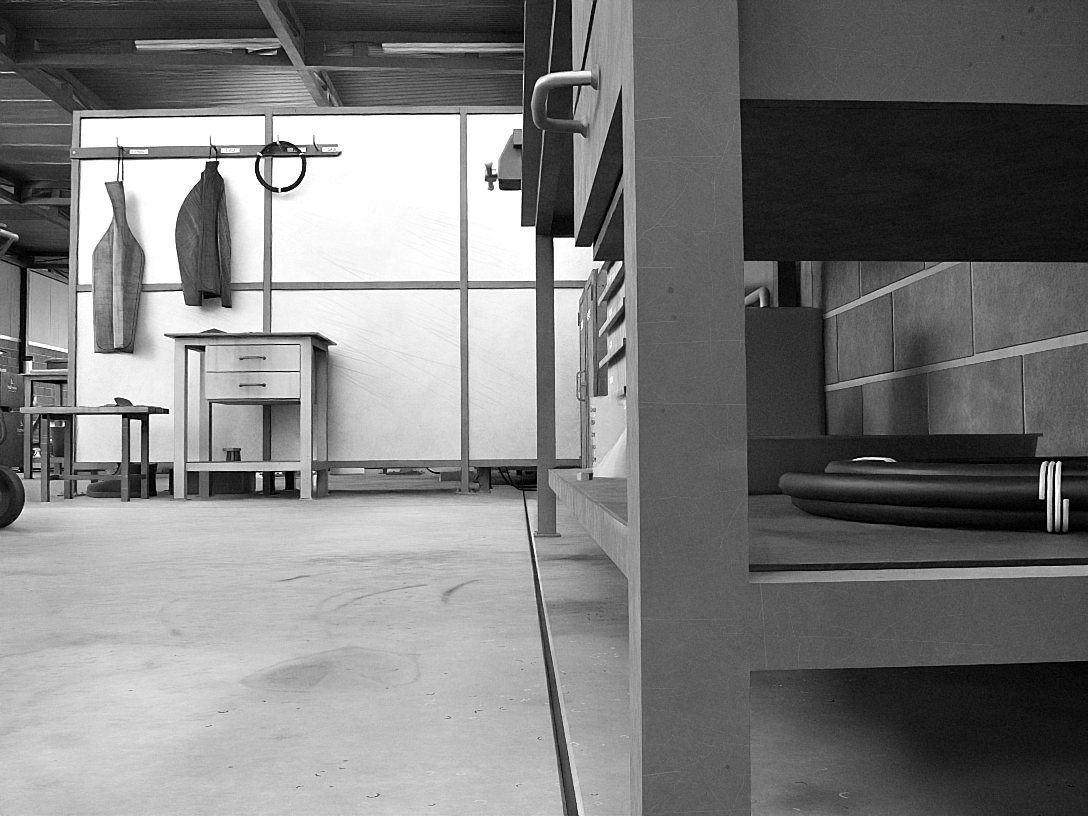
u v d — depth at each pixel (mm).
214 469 4791
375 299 5383
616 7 577
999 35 526
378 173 5411
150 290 5336
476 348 5386
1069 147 602
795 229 837
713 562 457
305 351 4795
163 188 5377
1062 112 537
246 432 5336
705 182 464
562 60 1507
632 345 481
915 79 523
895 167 649
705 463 459
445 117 5432
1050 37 527
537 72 1662
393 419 5359
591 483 1615
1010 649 459
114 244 5192
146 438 4947
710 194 464
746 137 585
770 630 457
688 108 466
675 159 464
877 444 1198
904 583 459
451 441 5363
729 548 458
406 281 5373
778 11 523
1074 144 595
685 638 456
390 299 5385
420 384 5371
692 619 456
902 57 524
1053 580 461
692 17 467
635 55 466
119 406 4861
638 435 460
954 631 459
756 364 2040
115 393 5327
